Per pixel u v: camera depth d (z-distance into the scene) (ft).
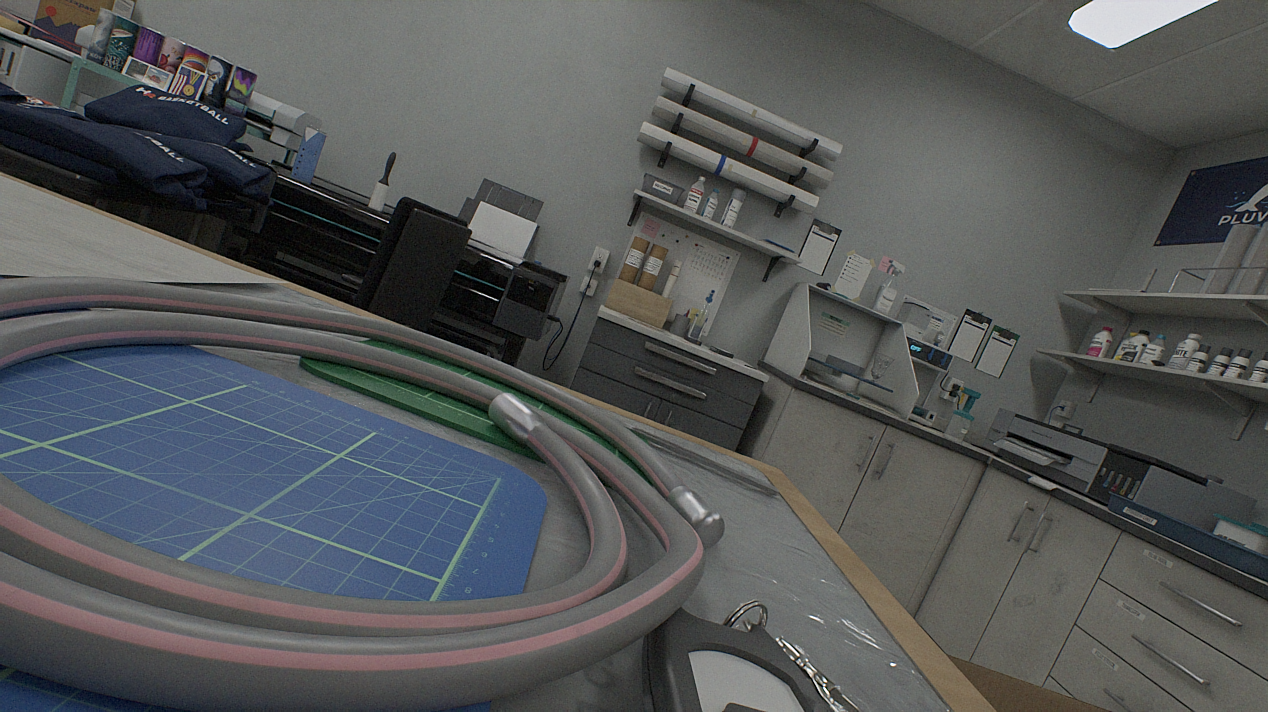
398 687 0.323
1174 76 8.287
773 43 9.406
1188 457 7.934
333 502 0.544
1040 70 9.304
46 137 4.735
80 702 0.285
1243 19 6.942
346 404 0.789
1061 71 9.127
